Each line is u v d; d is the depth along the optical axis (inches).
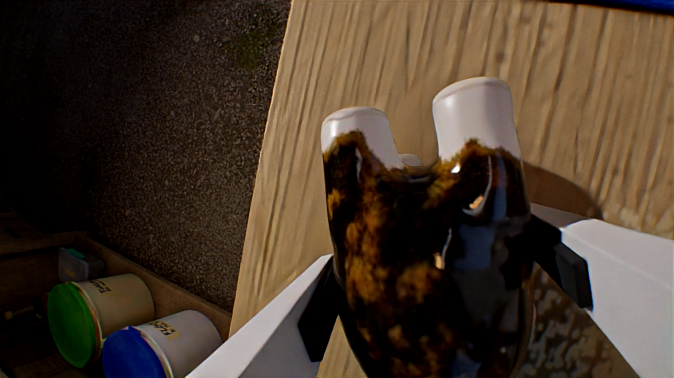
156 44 52.39
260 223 5.97
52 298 43.86
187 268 51.55
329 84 5.34
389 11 4.90
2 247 47.28
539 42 4.15
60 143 65.04
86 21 60.41
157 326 40.28
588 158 4.00
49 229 68.42
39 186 69.50
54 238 54.93
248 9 45.07
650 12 3.59
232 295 48.28
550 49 4.10
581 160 4.04
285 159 5.71
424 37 4.73
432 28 4.68
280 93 5.69
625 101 3.79
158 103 52.55
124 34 55.64
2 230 56.11
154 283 50.08
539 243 2.31
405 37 4.83
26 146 71.62
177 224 51.92
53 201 67.10
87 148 60.97
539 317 4.31
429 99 4.75
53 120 66.02
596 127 3.94
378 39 4.99
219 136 47.83
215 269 49.28
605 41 3.83
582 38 3.94
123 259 53.02
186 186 50.77
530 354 4.36
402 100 4.90
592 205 4.01
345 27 5.19
